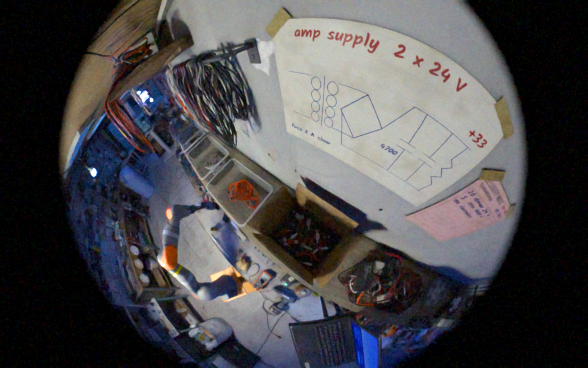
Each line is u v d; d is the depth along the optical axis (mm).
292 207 507
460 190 94
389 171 179
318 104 186
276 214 423
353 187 286
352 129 178
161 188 2415
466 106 50
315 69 145
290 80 183
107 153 1679
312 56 133
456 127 70
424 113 93
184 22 183
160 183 2506
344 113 168
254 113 336
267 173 689
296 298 718
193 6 126
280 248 406
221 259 1574
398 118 120
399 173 167
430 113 88
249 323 954
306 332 251
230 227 1132
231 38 175
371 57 95
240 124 464
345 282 370
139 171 2498
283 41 136
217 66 207
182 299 1031
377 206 271
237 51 152
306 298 729
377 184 224
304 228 467
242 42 173
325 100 173
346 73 125
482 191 58
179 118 2447
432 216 157
